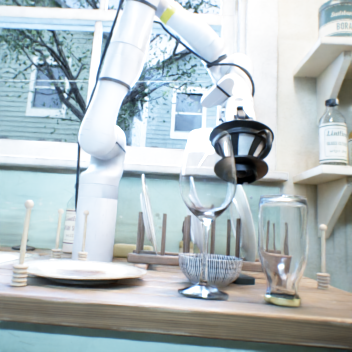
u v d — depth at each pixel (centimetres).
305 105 107.1
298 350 40.4
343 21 95.1
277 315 39.5
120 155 86.2
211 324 39.6
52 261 61.4
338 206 90.1
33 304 40.7
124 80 82.0
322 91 103.0
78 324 40.1
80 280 49.0
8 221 103.1
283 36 111.2
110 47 84.0
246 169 58.5
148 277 61.1
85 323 40.1
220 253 99.2
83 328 41.7
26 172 105.3
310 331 39.0
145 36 84.4
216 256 63.4
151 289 49.8
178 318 39.8
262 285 60.9
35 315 40.4
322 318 39.4
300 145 105.1
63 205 103.2
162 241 72.0
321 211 98.7
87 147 80.2
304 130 105.9
